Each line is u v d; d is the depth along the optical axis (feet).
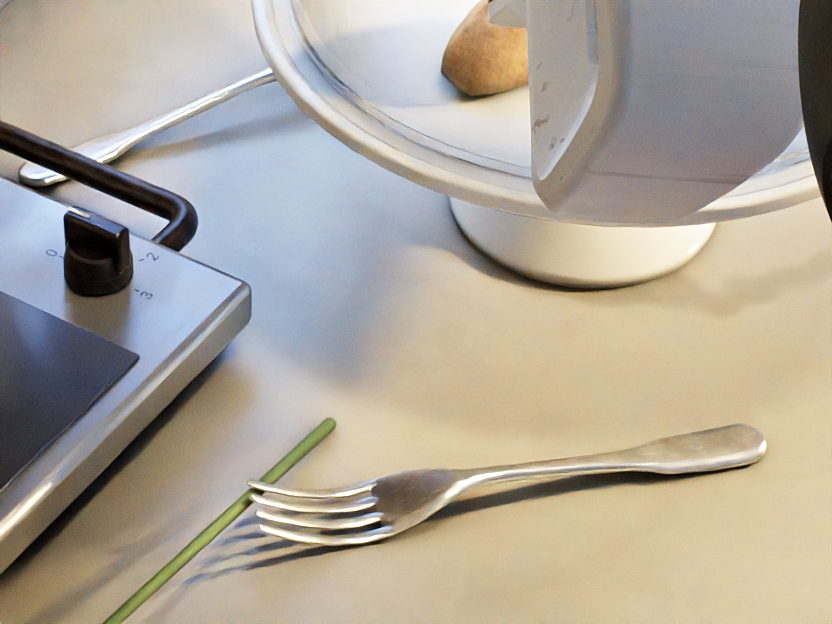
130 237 3.220
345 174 3.510
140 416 2.987
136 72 3.721
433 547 2.907
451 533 2.926
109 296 3.121
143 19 3.840
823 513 2.949
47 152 3.401
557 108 1.877
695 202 1.861
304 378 3.154
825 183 1.318
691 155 1.774
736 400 3.116
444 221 3.421
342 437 3.064
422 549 2.905
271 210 3.442
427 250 3.368
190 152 3.554
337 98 3.059
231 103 3.654
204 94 3.673
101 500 2.973
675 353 3.191
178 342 3.048
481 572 2.874
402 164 2.938
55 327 3.062
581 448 3.046
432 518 2.947
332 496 2.951
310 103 3.038
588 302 3.276
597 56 1.833
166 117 3.561
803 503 2.964
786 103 1.754
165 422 3.087
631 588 2.851
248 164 3.530
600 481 2.997
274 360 3.183
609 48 1.727
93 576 2.870
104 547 2.908
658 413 3.097
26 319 3.075
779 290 3.295
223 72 3.720
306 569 2.879
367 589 2.852
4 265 3.172
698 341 3.210
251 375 3.159
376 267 3.338
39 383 2.977
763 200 2.876
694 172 1.801
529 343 3.209
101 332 3.064
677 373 3.159
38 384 2.975
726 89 1.737
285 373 3.162
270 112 3.635
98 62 3.743
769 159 1.791
